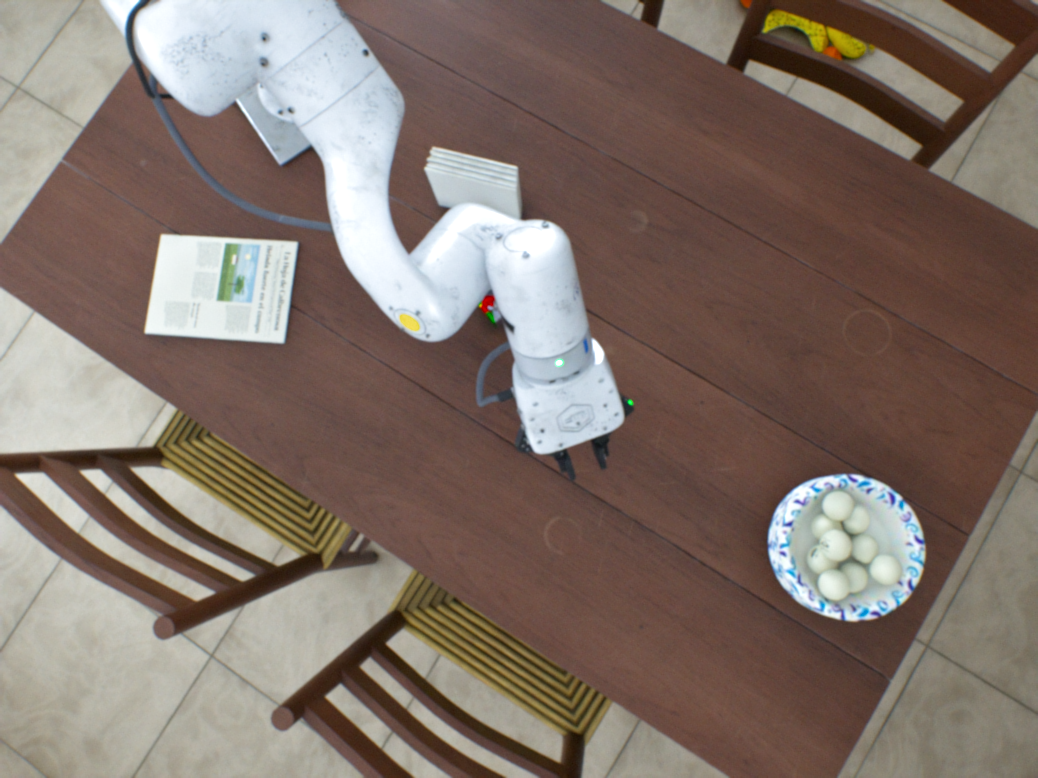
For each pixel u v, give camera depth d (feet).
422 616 4.228
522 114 3.629
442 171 3.194
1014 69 3.364
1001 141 5.955
